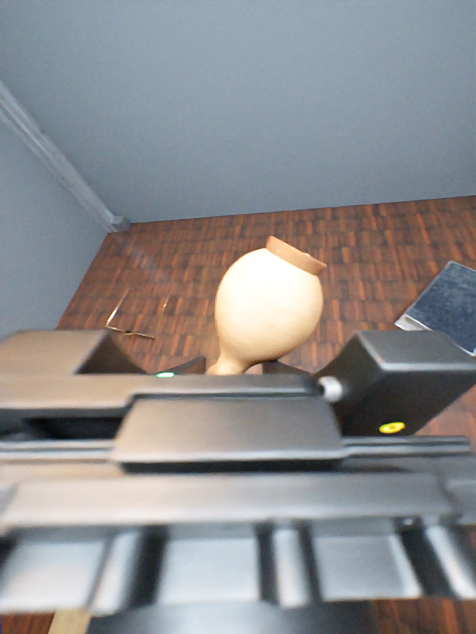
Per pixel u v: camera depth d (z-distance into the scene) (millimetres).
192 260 587
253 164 505
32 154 510
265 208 606
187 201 618
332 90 378
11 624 316
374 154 456
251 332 102
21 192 491
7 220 469
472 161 445
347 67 352
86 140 505
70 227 602
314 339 423
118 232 714
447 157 444
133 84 405
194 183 567
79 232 627
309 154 472
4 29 363
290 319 99
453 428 321
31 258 514
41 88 429
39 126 488
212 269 558
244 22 325
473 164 449
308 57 348
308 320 103
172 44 354
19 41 374
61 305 584
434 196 518
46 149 503
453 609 248
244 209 618
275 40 337
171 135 473
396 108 388
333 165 485
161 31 343
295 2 304
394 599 259
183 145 488
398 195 526
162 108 432
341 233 530
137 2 321
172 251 620
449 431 320
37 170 521
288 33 329
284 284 98
